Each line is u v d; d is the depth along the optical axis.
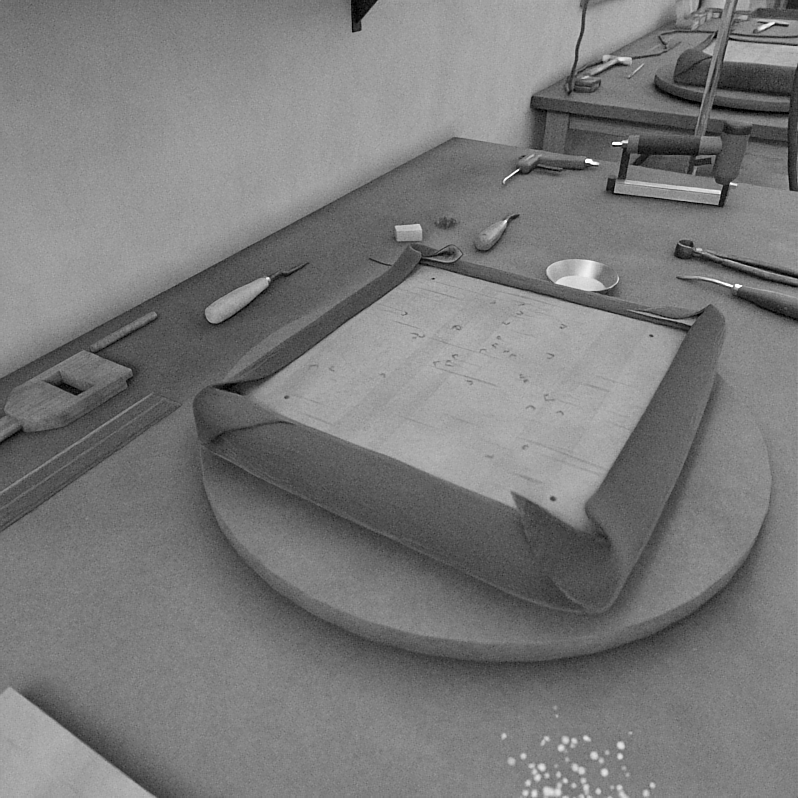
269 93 1.151
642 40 2.857
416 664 0.558
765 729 0.514
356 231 1.269
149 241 1.031
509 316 0.817
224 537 0.669
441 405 0.678
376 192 1.432
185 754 0.501
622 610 0.551
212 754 0.501
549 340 0.773
